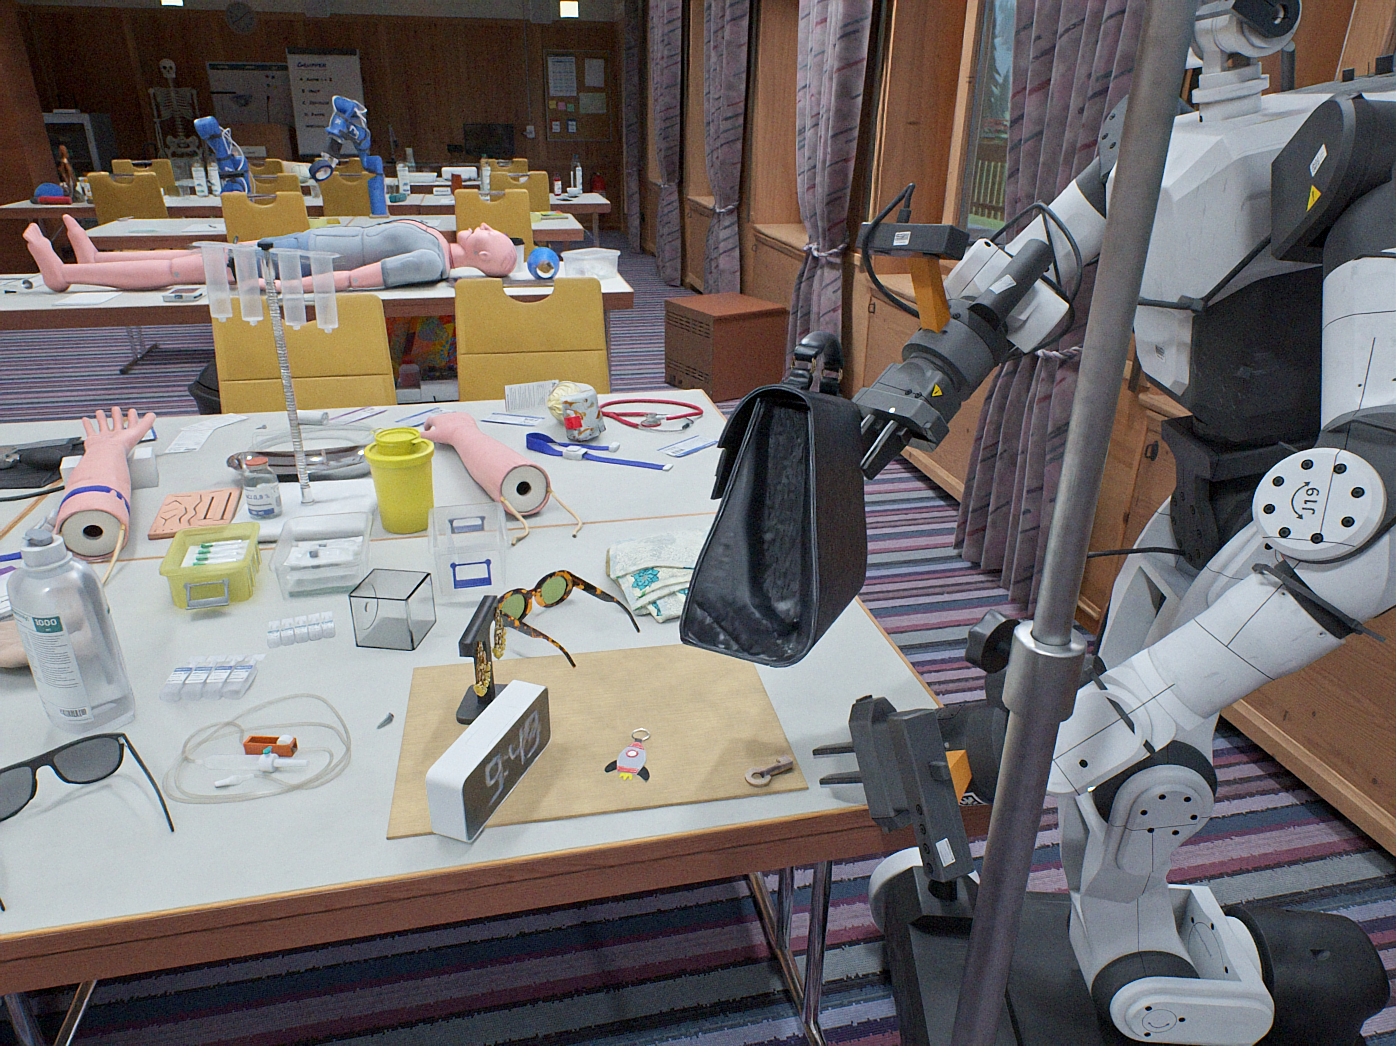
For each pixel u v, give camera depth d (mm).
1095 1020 1362
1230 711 2192
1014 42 2523
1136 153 364
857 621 1282
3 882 841
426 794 947
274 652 1195
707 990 1598
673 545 1345
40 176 6605
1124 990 1243
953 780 720
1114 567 2585
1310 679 1981
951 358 944
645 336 6064
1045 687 453
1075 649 449
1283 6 803
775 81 5373
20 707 1082
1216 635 682
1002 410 2823
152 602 1310
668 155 7331
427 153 10355
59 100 8865
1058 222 1132
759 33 5288
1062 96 2407
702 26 6857
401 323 4061
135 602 1309
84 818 916
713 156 5757
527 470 1566
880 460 948
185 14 9367
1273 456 956
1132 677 707
